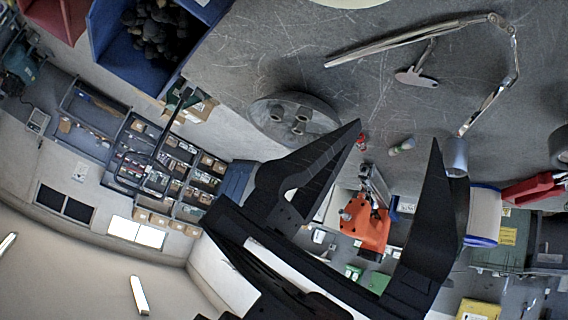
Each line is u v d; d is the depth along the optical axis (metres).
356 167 0.463
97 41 0.176
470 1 0.092
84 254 3.307
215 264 4.711
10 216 2.292
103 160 4.199
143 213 4.542
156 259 5.047
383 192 0.464
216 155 5.686
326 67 0.205
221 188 4.959
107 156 4.230
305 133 0.361
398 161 0.359
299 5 0.157
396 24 0.139
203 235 5.600
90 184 3.986
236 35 0.215
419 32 0.129
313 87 0.260
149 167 1.441
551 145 0.111
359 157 0.407
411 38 0.136
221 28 0.210
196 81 0.345
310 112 0.278
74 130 3.693
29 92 2.816
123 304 2.624
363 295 0.074
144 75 0.256
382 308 0.066
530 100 0.123
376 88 0.218
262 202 0.117
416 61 0.163
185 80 1.864
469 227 0.288
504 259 1.223
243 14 0.183
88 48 2.068
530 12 0.067
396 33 0.147
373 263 2.562
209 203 5.804
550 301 0.848
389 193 0.498
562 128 0.095
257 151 3.877
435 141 0.106
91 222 4.054
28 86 2.775
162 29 0.190
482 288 1.538
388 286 0.069
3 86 1.799
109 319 2.083
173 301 3.563
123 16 0.174
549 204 0.234
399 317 0.064
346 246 2.938
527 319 0.968
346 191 3.080
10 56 1.628
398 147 0.297
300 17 0.168
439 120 0.218
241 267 0.087
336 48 0.188
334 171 0.141
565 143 0.091
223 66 0.280
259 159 4.384
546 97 0.107
